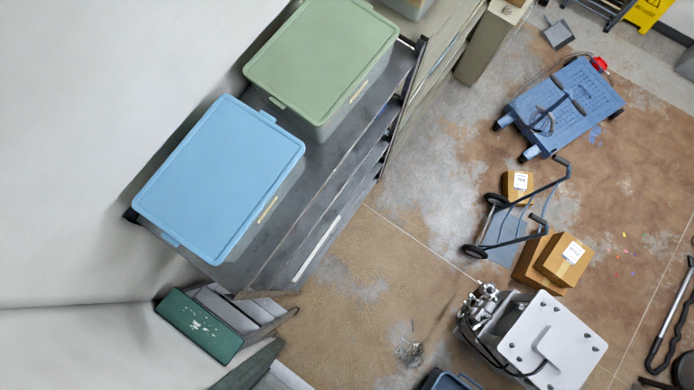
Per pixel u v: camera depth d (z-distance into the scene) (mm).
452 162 3226
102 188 1088
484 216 3117
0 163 785
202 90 1218
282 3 1315
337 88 1218
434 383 2477
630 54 3498
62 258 1117
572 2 3626
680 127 3328
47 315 1146
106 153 1022
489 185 3181
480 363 2847
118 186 1142
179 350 1535
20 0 647
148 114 1072
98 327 1279
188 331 1714
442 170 3208
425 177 3191
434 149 3252
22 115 766
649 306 2961
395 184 3173
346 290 2963
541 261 2697
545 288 2800
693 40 3434
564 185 3189
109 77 889
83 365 1043
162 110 1112
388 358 2848
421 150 3248
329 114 1192
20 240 946
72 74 806
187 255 1279
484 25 2726
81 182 1006
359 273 2995
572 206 3146
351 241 3055
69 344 1087
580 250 2659
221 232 1103
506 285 2987
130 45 887
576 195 3169
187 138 1167
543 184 3189
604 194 3174
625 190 3185
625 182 3201
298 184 1343
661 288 2995
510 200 3028
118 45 860
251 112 1190
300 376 2811
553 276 2664
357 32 1269
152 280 1716
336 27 1272
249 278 1264
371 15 1285
